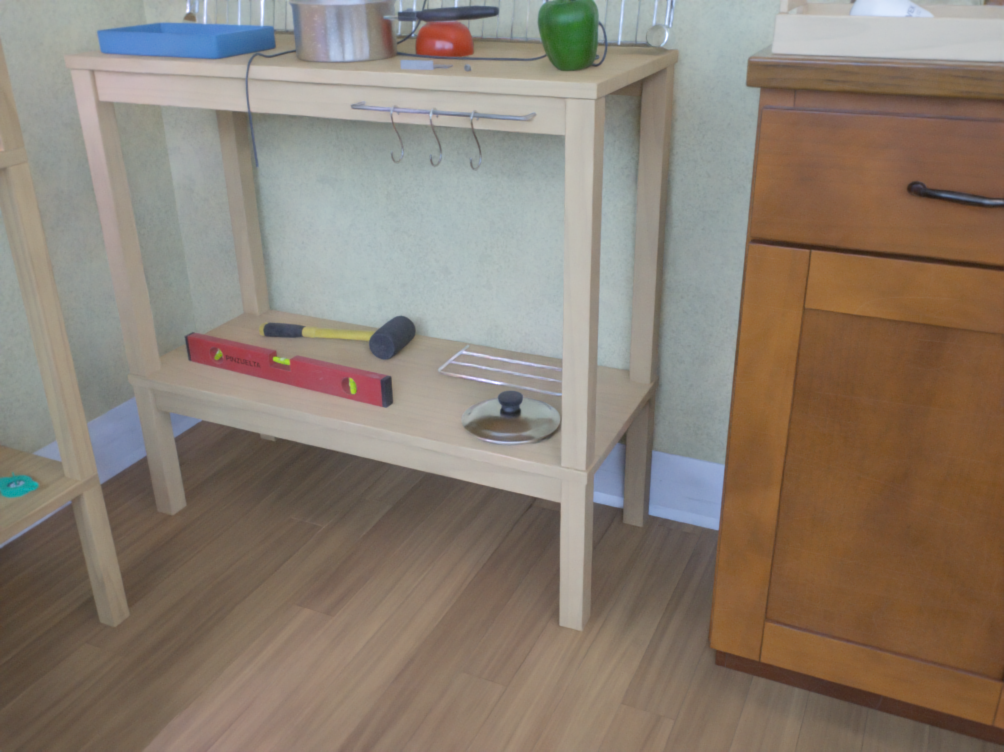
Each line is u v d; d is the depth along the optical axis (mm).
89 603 1649
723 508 1263
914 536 1175
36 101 1739
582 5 1246
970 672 1212
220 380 1746
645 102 1512
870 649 1254
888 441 1142
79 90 1560
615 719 1392
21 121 1718
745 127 1532
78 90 1561
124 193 1644
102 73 1536
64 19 1764
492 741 1358
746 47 1484
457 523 1853
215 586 1686
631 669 1485
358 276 1968
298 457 2092
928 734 1358
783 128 1045
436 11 1374
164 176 2052
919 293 1053
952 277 1032
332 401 1663
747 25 1471
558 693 1440
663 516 1860
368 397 1645
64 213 1834
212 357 1797
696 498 1822
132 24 1908
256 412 1691
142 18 1928
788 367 1149
